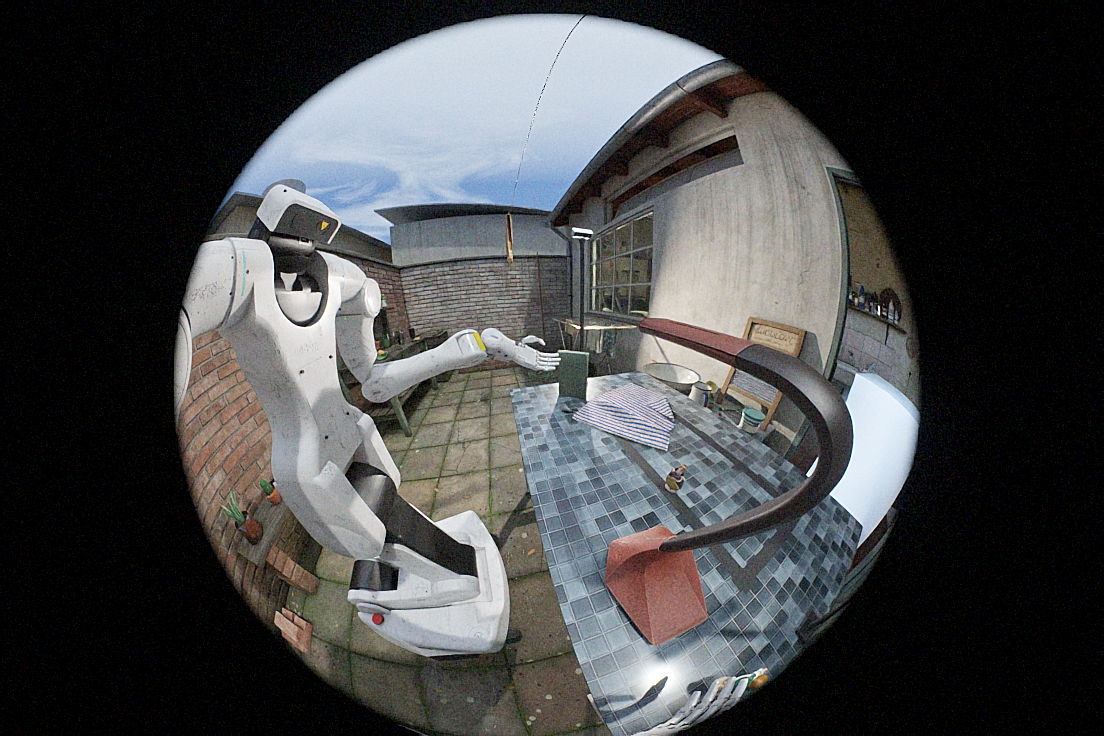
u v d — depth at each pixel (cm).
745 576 19.7
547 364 72.5
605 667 13.0
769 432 74.8
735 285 91.7
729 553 25.0
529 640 50.3
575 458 53.9
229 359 35.0
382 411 168.5
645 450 54.9
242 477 34.4
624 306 324.4
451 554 45.5
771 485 35.4
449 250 371.1
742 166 54.1
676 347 149.2
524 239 402.7
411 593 37.6
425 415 216.1
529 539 96.4
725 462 46.4
